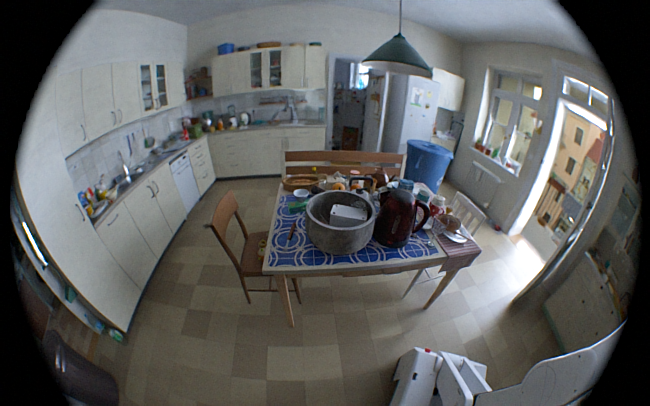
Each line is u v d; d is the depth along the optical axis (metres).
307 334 1.205
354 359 1.061
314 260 0.810
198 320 1.169
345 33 2.157
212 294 1.382
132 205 1.120
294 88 2.446
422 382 0.640
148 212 1.347
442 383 0.571
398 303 1.413
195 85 2.289
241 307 1.328
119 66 0.630
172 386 0.685
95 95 0.505
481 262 1.730
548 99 0.936
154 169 1.387
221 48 1.870
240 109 2.791
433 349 1.065
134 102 1.048
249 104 2.765
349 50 2.356
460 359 0.700
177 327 1.073
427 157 2.117
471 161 2.830
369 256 0.838
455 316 1.262
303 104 2.892
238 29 1.887
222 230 0.963
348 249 0.761
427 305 1.310
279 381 0.913
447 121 3.180
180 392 0.673
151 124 1.673
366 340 1.173
